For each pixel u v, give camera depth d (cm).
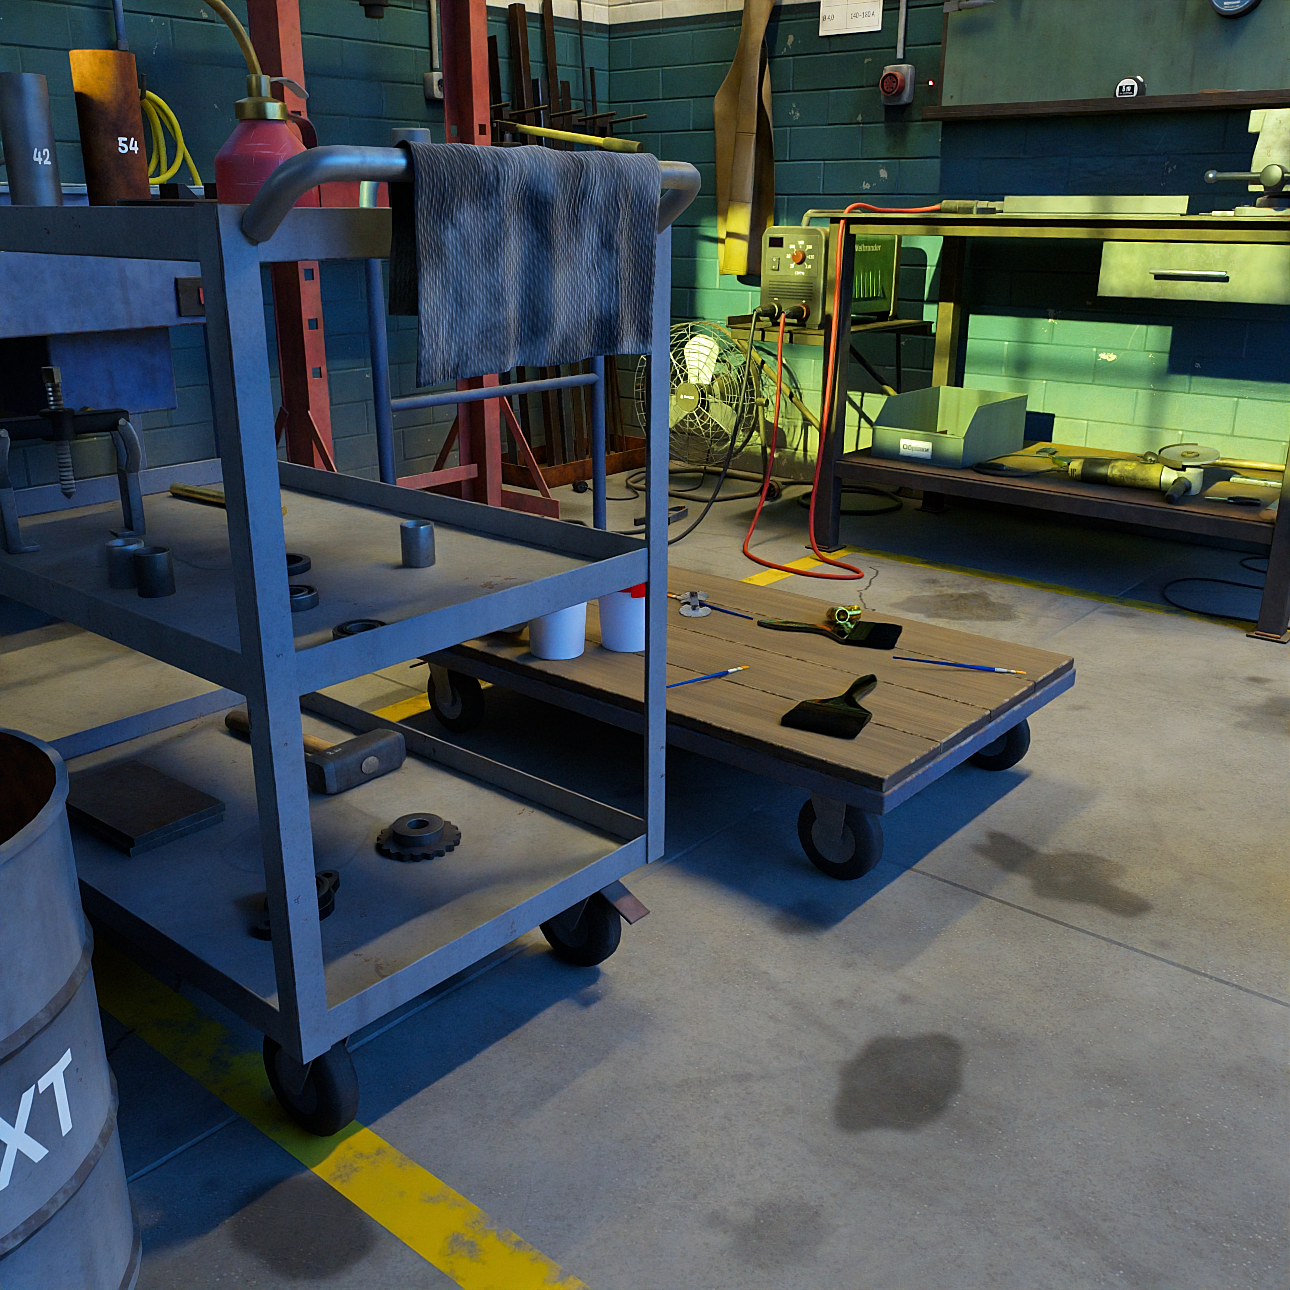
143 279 255.4
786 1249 110.0
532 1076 131.7
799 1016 141.7
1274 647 262.5
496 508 149.3
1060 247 346.7
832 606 221.5
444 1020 140.7
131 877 140.0
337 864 143.0
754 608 220.1
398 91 367.0
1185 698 234.7
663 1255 109.3
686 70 409.7
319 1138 122.6
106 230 97.5
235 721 177.3
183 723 181.7
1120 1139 123.2
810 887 168.6
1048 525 363.1
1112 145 331.2
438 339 94.7
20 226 106.2
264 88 96.8
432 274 93.1
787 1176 118.2
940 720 172.3
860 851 165.9
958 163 359.1
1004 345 363.6
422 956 125.5
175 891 137.2
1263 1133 124.1
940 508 379.3
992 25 340.5
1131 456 333.3
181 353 332.8
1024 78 338.6
